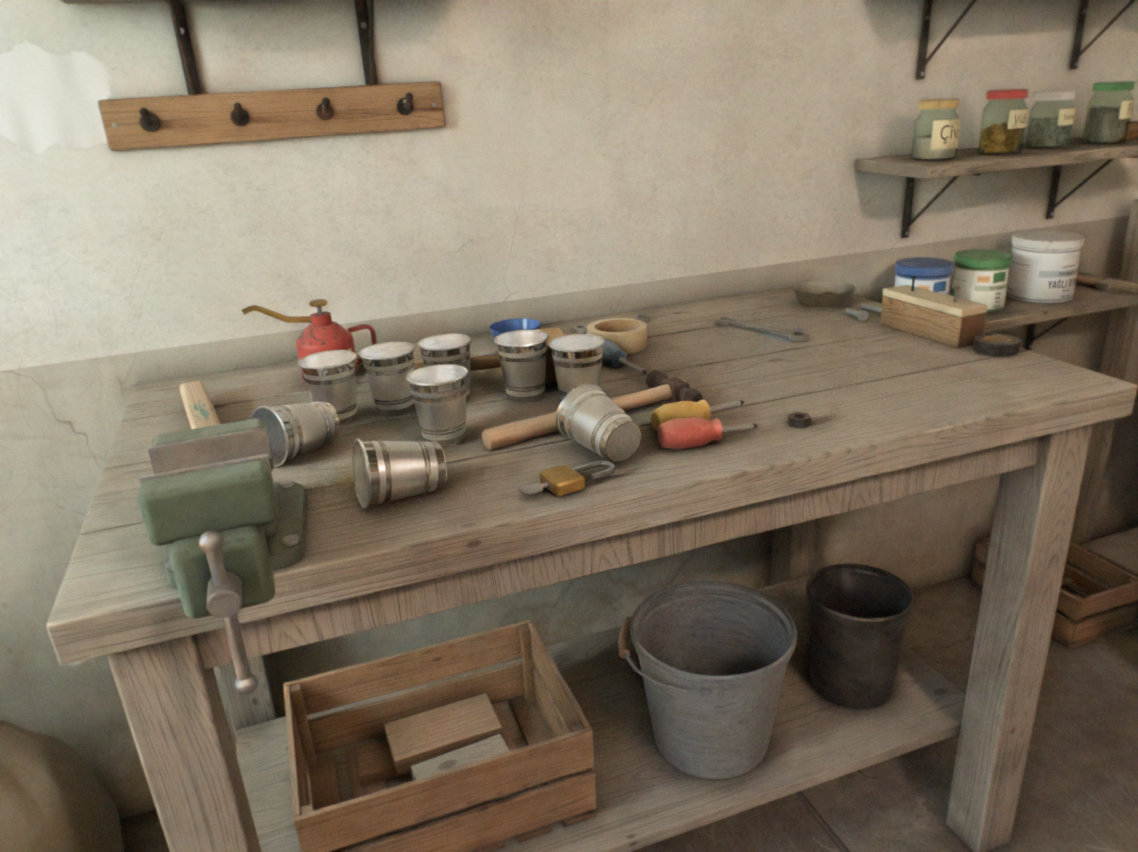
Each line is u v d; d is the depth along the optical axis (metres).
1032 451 1.164
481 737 1.390
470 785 1.184
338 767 1.417
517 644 1.488
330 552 0.828
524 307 1.551
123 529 0.896
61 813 1.276
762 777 1.348
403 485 0.896
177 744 0.851
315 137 1.333
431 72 1.359
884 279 1.813
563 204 1.510
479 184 1.446
